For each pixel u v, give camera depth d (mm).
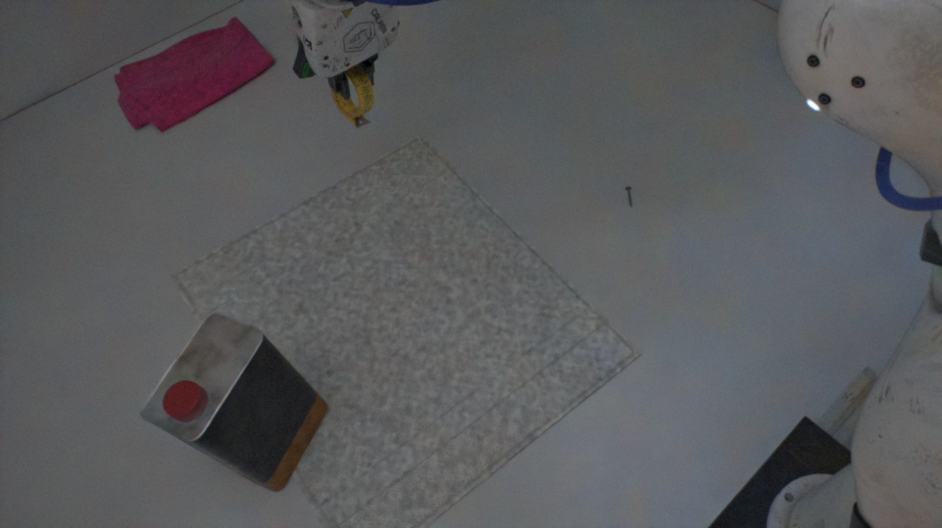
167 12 1126
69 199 951
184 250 891
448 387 758
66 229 920
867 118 257
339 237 887
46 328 831
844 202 888
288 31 1149
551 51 1089
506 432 726
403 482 700
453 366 773
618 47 1088
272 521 687
